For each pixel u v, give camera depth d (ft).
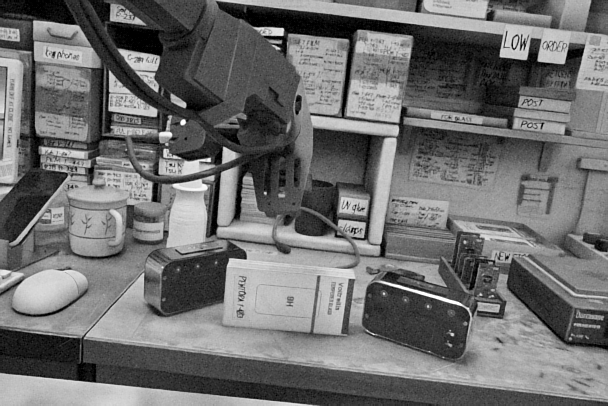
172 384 1.982
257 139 1.524
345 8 2.828
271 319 2.102
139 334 1.961
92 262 2.587
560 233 3.977
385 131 2.993
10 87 2.748
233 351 1.920
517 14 2.855
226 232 3.154
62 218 2.947
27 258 2.509
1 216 2.442
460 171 3.887
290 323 2.110
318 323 2.116
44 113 3.020
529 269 2.681
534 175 3.878
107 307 2.142
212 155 1.673
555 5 2.942
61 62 2.961
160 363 1.905
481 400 1.900
